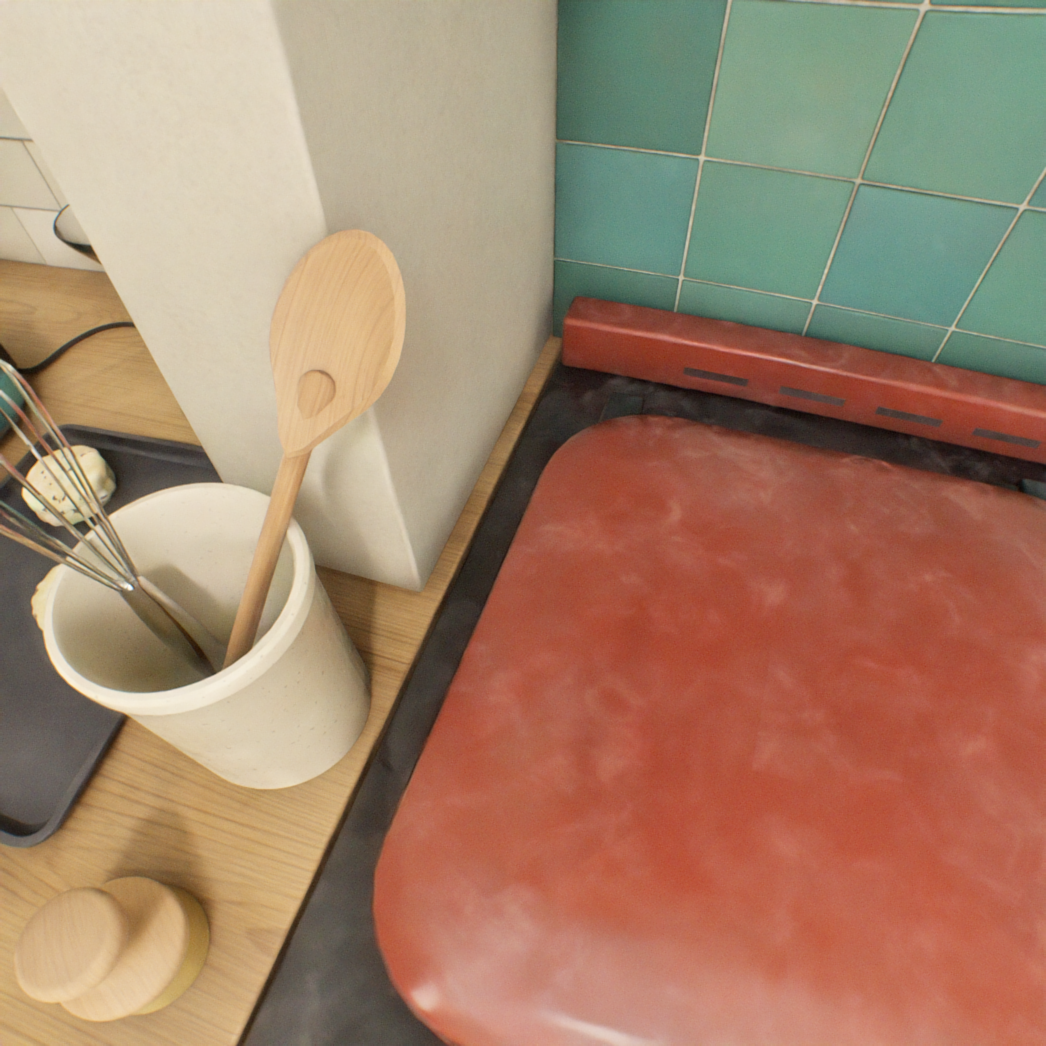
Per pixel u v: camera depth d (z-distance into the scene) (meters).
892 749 0.300
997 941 0.250
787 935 0.256
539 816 0.292
